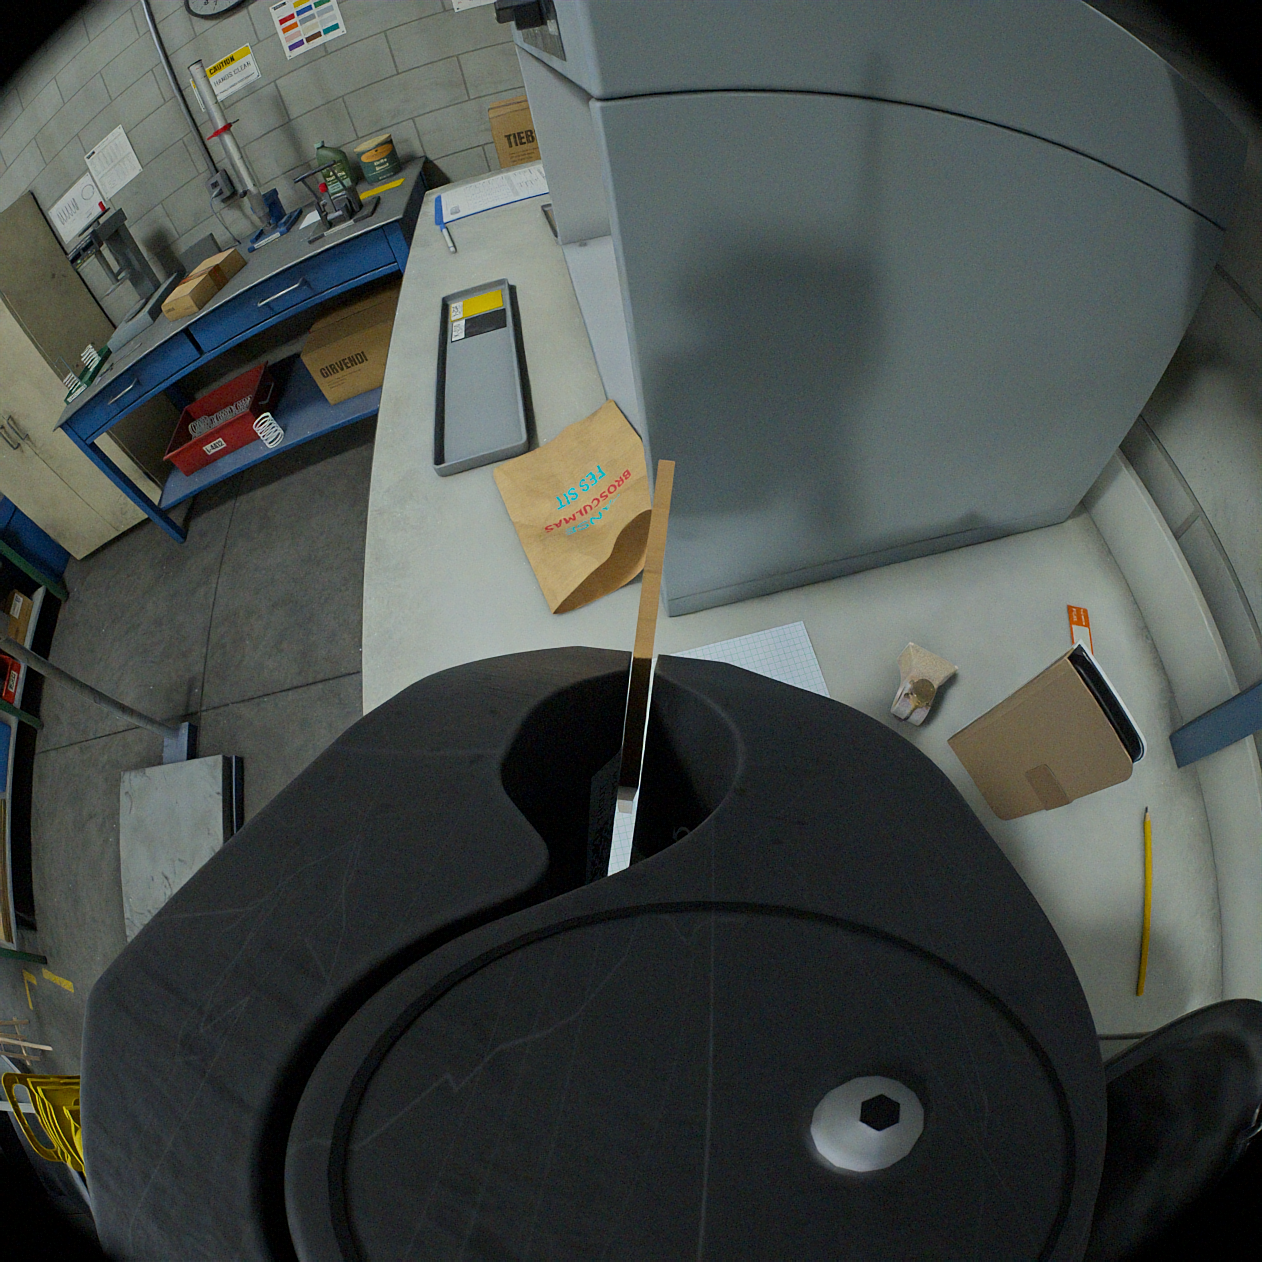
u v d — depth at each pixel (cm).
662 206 15.9
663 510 13.2
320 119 111.4
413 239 85.7
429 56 103.2
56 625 184.2
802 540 38.0
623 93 11.7
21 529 163.4
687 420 26.0
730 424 26.7
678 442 27.3
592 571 43.2
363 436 192.4
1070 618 39.6
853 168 14.6
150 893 113.6
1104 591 40.2
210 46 60.4
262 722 145.1
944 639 40.8
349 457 188.4
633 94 11.8
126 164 83.2
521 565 48.4
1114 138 9.8
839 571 43.3
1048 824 32.9
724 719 6.6
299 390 183.7
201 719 148.2
